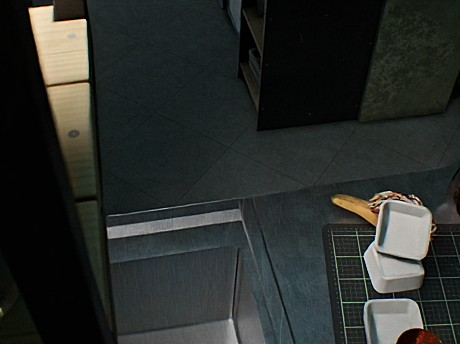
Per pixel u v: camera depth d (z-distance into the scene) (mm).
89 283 213
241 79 2821
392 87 2508
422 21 2267
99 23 3135
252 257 1119
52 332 224
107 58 2921
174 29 3099
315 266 1096
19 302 282
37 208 171
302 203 1198
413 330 886
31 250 184
